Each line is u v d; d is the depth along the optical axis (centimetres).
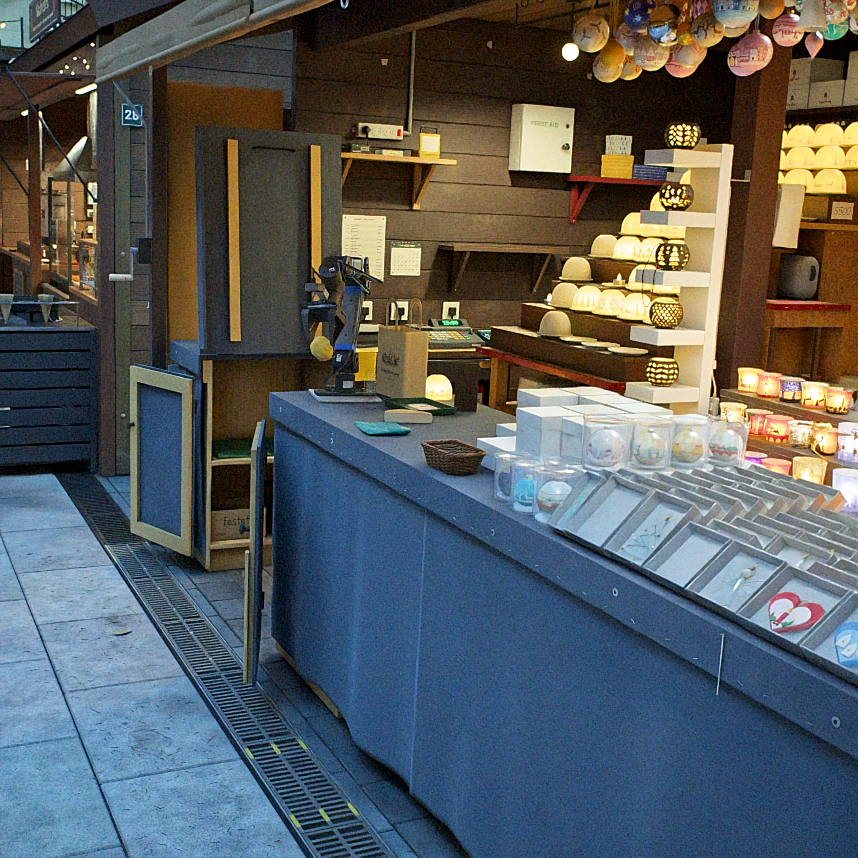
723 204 293.1
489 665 246.1
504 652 240.1
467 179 535.4
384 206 519.8
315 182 457.6
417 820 287.5
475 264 545.8
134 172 594.5
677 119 580.5
